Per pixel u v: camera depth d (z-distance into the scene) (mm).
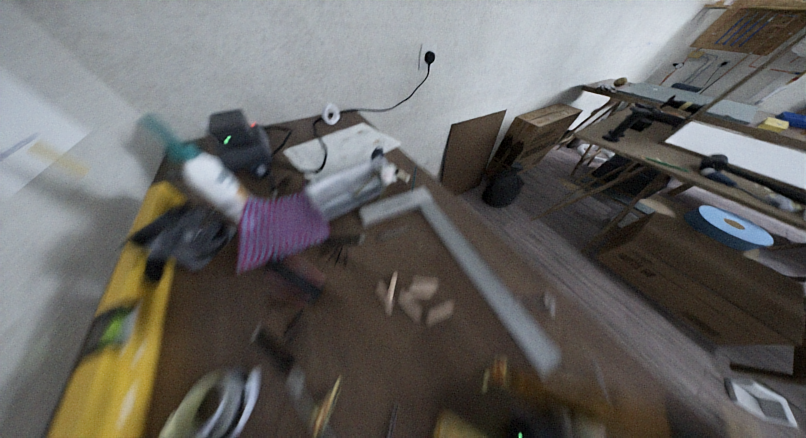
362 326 225
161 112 459
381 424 173
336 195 360
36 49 293
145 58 392
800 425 763
